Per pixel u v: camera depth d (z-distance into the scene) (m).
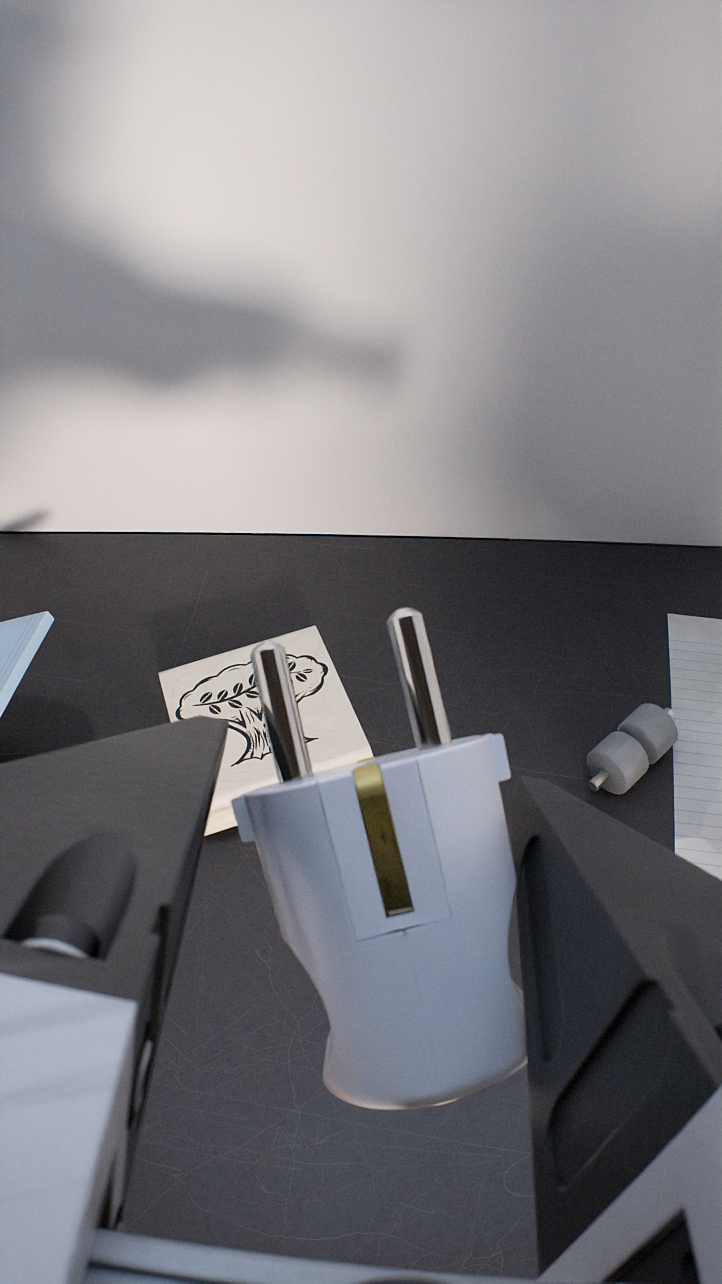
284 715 0.112
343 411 0.475
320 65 0.342
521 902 0.107
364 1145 0.304
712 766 0.406
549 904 0.100
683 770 0.406
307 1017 0.340
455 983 0.096
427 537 0.949
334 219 0.394
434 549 0.527
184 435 0.498
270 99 0.355
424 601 0.497
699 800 0.394
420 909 0.097
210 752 0.103
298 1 0.323
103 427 0.500
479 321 0.425
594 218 0.378
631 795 0.400
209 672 0.430
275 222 0.398
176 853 0.076
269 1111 0.315
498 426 0.470
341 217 0.393
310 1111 0.314
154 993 0.075
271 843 0.103
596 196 0.370
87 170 0.386
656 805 0.395
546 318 0.419
